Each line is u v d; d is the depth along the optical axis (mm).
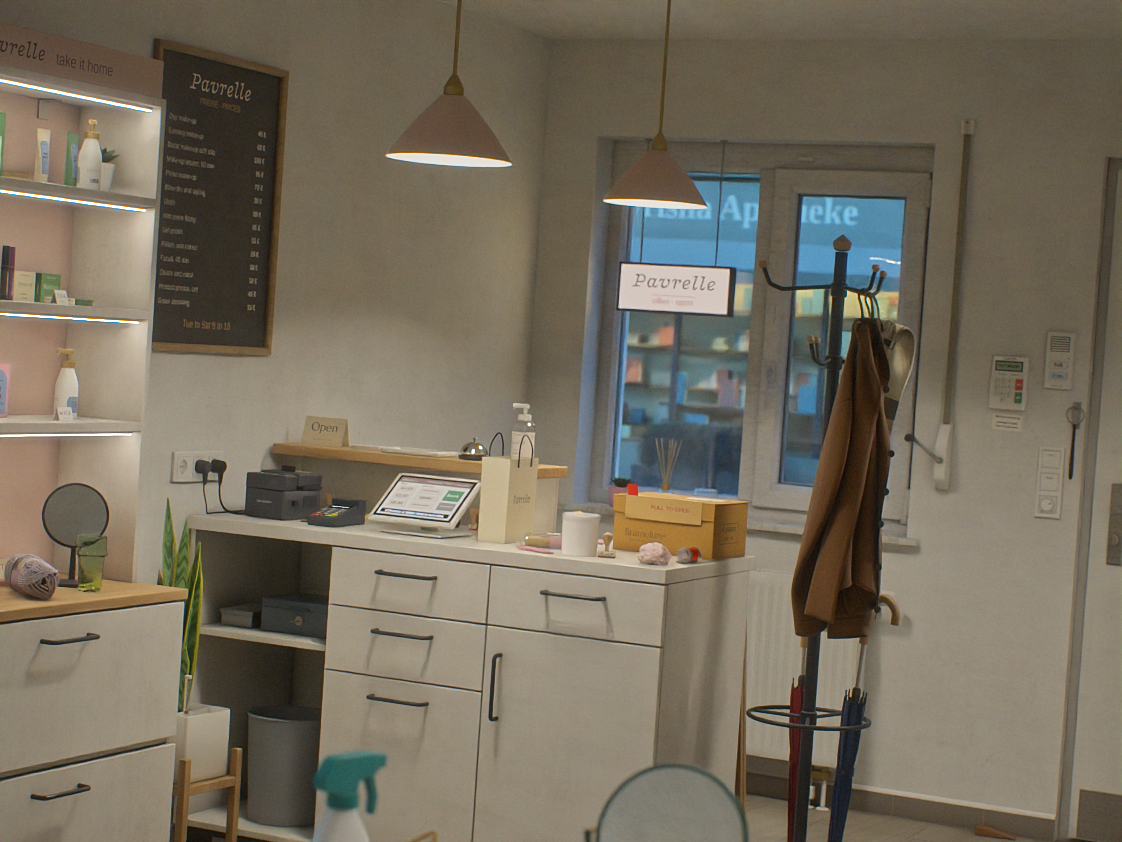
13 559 5035
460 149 5107
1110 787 6927
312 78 6418
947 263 7128
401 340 6981
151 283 5380
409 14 6877
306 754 6010
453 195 7209
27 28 5303
